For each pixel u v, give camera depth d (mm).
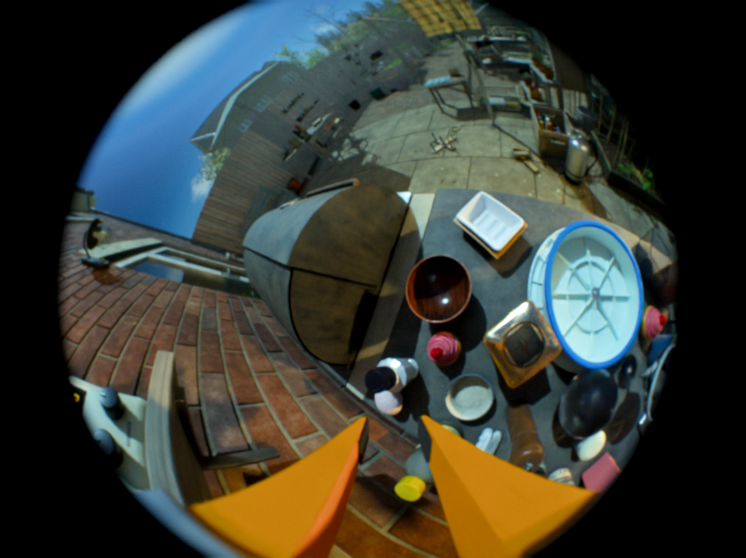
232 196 2486
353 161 2336
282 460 180
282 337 665
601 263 125
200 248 2026
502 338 182
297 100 2317
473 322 302
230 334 486
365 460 238
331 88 2711
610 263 104
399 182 1668
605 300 115
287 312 302
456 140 1298
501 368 173
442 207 384
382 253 421
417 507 135
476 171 1151
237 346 446
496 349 184
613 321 95
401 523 101
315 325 345
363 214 344
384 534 80
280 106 2236
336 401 406
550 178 715
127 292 234
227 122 1436
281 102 2188
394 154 1810
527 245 252
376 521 104
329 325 373
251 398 288
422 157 1537
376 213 369
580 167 394
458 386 287
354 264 365
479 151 1136
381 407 320
